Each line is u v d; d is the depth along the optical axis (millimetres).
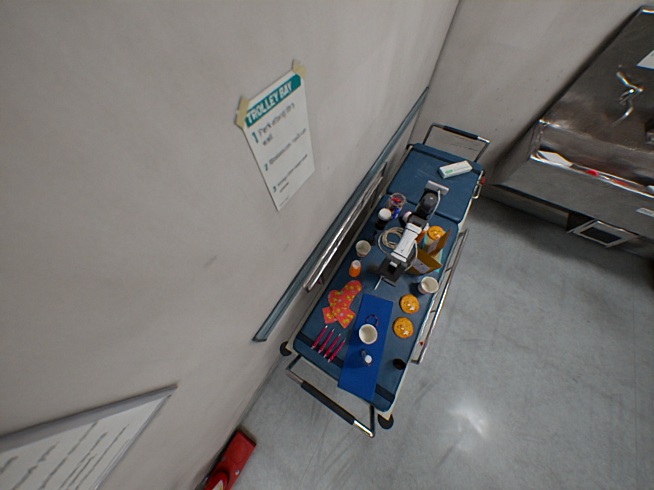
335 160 824
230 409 1167
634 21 1075
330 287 1176
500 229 2190
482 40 1448
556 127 1538
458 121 1921
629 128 1372
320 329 1076
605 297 1864
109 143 239
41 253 233
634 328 1749
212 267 490
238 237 522
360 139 962
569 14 1196
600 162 1564
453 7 1319
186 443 846
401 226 1335
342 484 1378
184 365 577
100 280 297
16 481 320
